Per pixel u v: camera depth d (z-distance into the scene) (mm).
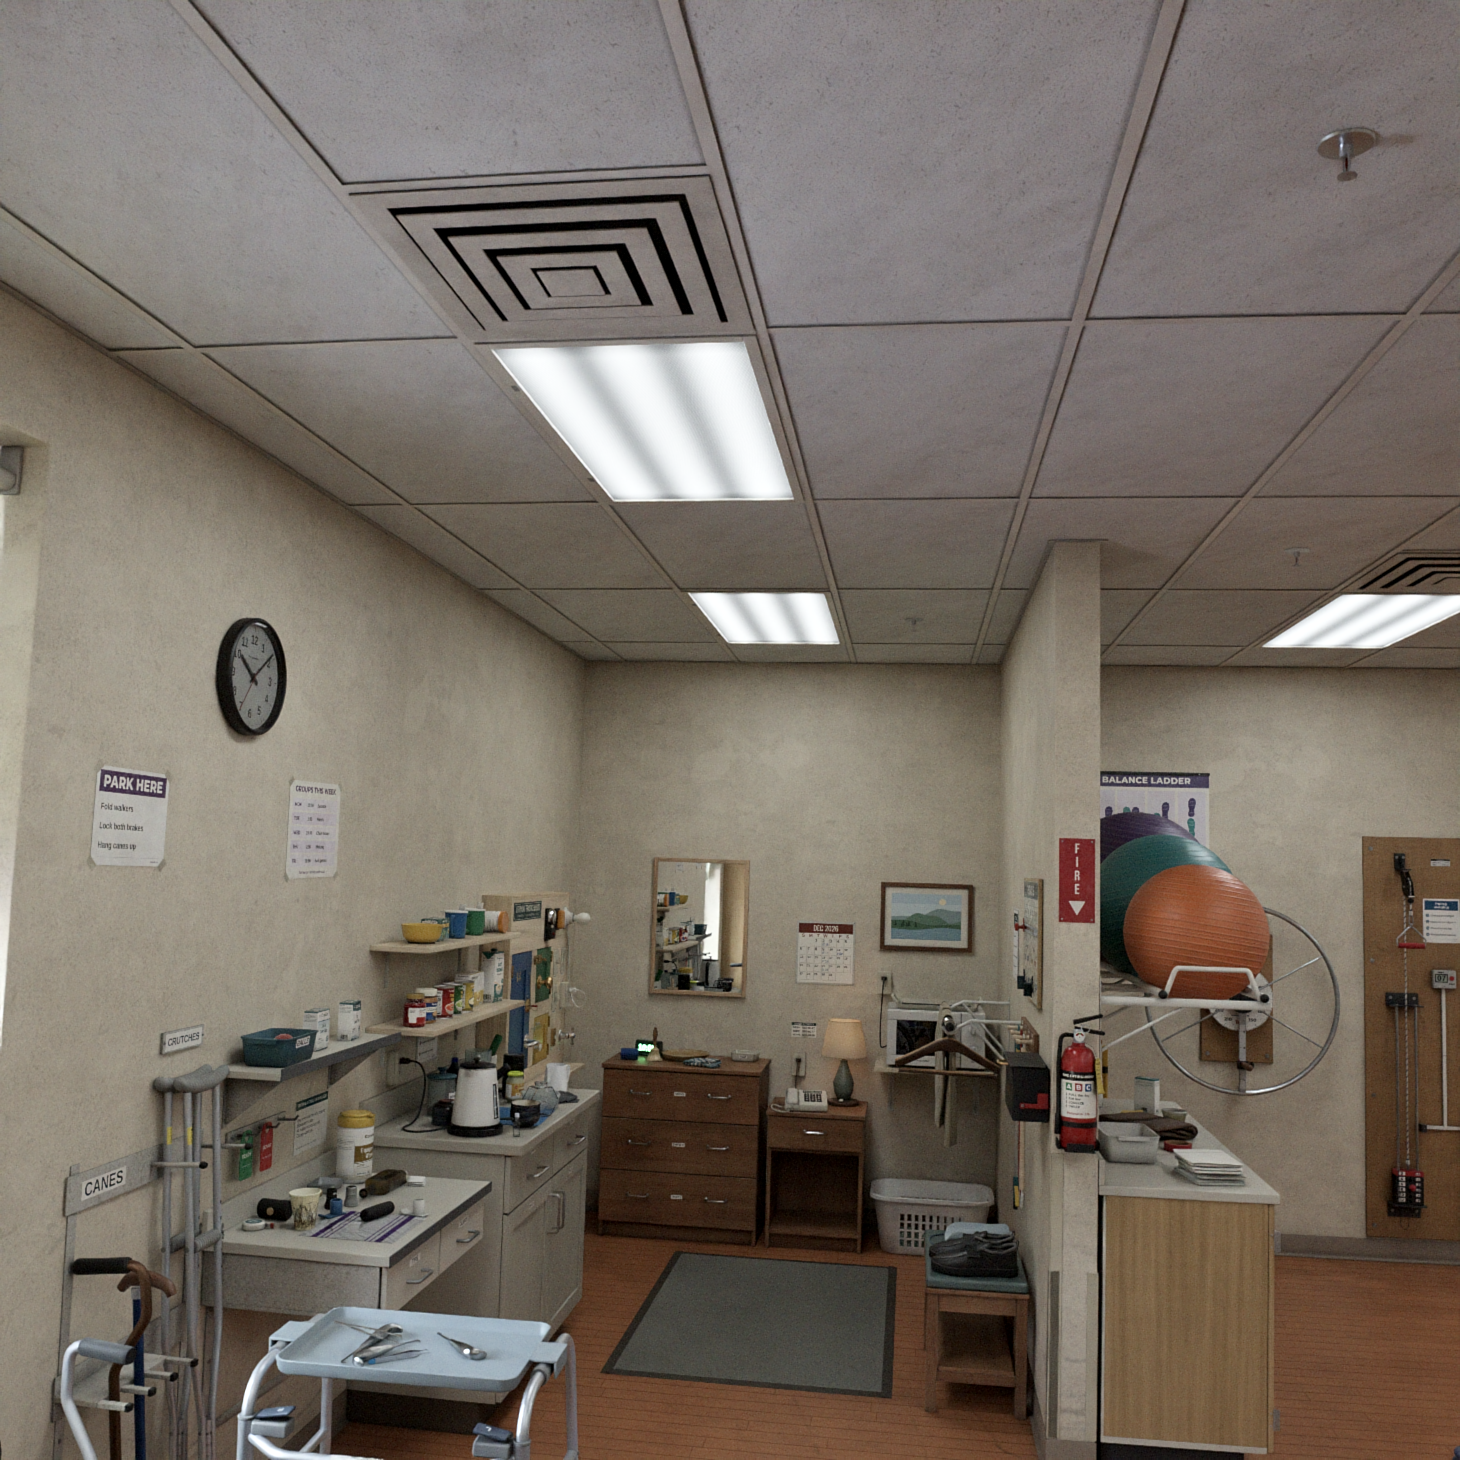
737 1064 6356
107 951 2826
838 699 6750
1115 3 1556
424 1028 4212
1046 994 4184
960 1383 4522
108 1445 2830
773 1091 6584
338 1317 2624
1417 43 1604
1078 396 2874
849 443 3248
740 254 2242
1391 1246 6087
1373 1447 4051
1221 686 6481
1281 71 1676
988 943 6511
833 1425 4151
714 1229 6158
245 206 2124
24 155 1973
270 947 3561
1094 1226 3903
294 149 1945
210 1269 3214
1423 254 2154
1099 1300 3946
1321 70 1670
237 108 1838
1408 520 3757
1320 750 6380
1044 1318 4025
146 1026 2976
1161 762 6484
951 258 2240
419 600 4606
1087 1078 3842
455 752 4995
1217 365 2668
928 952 6548
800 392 2908
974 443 3217
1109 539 4098
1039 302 2401
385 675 4319
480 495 3820
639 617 5678
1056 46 1644
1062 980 3994
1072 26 1603
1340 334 2489
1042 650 4507
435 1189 3792
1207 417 2974
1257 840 6378
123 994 2886
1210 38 1616
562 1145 4684
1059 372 2726
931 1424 4177
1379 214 2030
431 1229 3411
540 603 5405
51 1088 2640
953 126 1836
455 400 3024
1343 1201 6143
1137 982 4332
